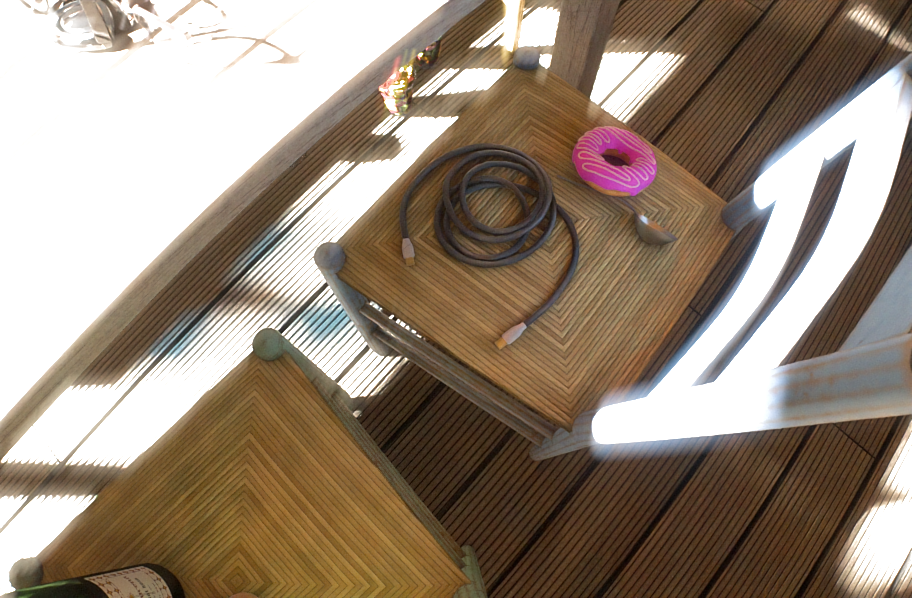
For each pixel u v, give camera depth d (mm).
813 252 1122
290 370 607
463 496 979
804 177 469
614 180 614
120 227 323
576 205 661
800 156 503
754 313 1079
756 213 606
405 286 632
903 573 905
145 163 338
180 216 325
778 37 1325
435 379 1049
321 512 551
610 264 634
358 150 1215
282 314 1094
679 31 1329
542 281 630
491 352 607
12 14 393
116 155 343
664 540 944
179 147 341
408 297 629
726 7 1360
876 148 362
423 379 1049
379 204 671
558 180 672
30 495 978
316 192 1183
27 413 300
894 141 348
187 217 324
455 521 965
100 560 533
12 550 943
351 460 574
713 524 950
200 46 372
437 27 390
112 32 371
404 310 627
